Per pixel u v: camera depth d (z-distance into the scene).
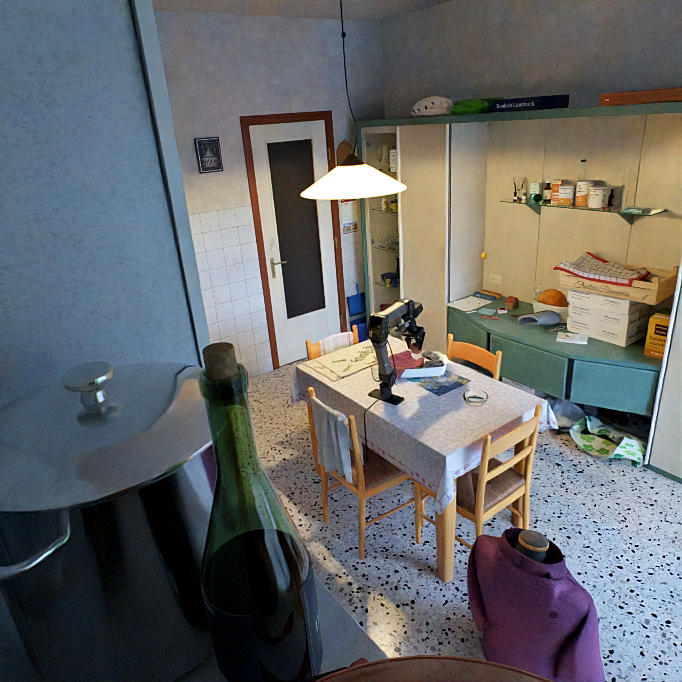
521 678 0.258
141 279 0.655
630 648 2.209
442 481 2.242
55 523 0.356
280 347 4.911
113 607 0.390
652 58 2.996
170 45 3.673
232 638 0.367
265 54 4.075
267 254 4.565
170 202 0.646
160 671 0.426
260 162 4.297
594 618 1.851
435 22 4.125
